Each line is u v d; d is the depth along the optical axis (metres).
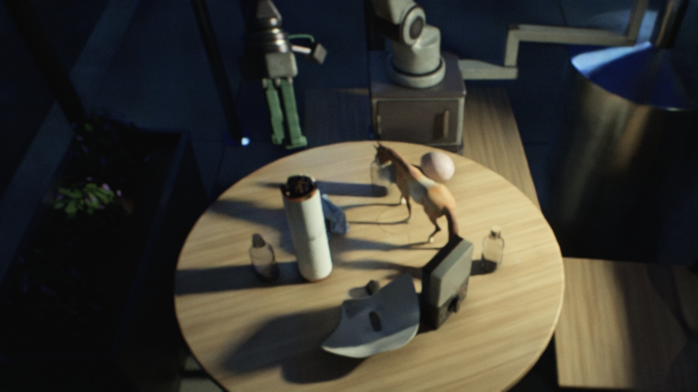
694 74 1.512
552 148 1.774
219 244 1.131
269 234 1.155
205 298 1.056
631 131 1.518
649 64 1.514
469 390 0.987
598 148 1.599
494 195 1.266
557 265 1.164
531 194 1.440
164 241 1.616
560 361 1.367
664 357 1.395
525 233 1.208
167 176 1.679
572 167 1.703
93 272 1.371
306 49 0.949
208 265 1.100
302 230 0.986
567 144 1.680
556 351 1.385
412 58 1.248
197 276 1.083
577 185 1.726
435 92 1.293
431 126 1.358
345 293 1.085
